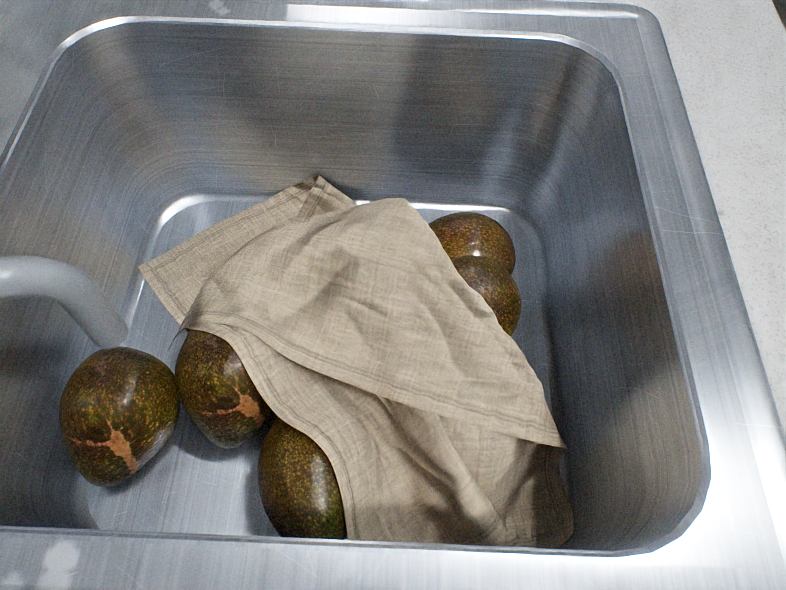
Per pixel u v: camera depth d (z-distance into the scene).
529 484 0.429
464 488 0.372
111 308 0.214
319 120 0.489
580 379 0.426
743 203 0.350
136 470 0.409
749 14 0.442
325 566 0.245
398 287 0.395
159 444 0.405
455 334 0.385
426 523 0.408
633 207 0.364
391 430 0.425
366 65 0.446
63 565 0.243
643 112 0.384
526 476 0.427
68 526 0.396
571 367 0.445
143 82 0.461
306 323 0.417
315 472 0.362
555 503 0.425
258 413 0.405
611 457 0.368
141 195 0.518
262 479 0.379
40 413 0.388
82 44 0.418
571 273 0.460
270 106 0.479
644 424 0.330
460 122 0.486
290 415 0.379
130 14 0.423
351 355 0.406
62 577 0.241
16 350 0.365
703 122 0.384
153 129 0.494
